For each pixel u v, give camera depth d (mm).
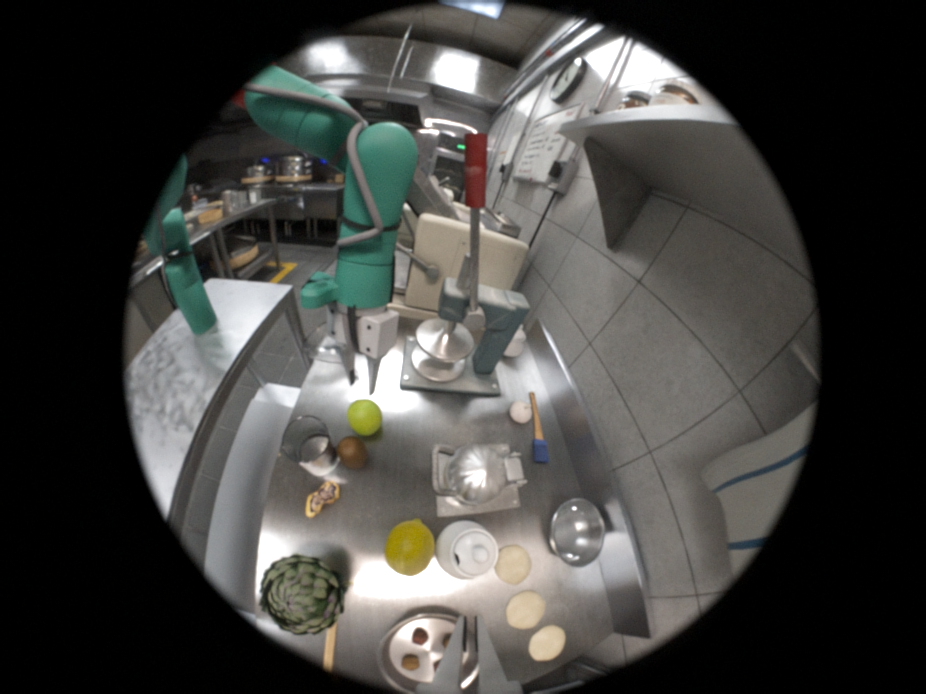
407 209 1078
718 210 180
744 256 160
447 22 675
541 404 577
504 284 731
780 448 73
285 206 1890
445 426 444
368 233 178
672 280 301
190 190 1068
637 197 346
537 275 799
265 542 168
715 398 210
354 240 176
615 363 426
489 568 214
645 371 350
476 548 215
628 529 273
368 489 304
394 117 1875
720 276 207
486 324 429
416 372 500
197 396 233
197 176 1209
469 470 307
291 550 181
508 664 126
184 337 276
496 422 492
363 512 274
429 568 242
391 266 236
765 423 123
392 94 1234
